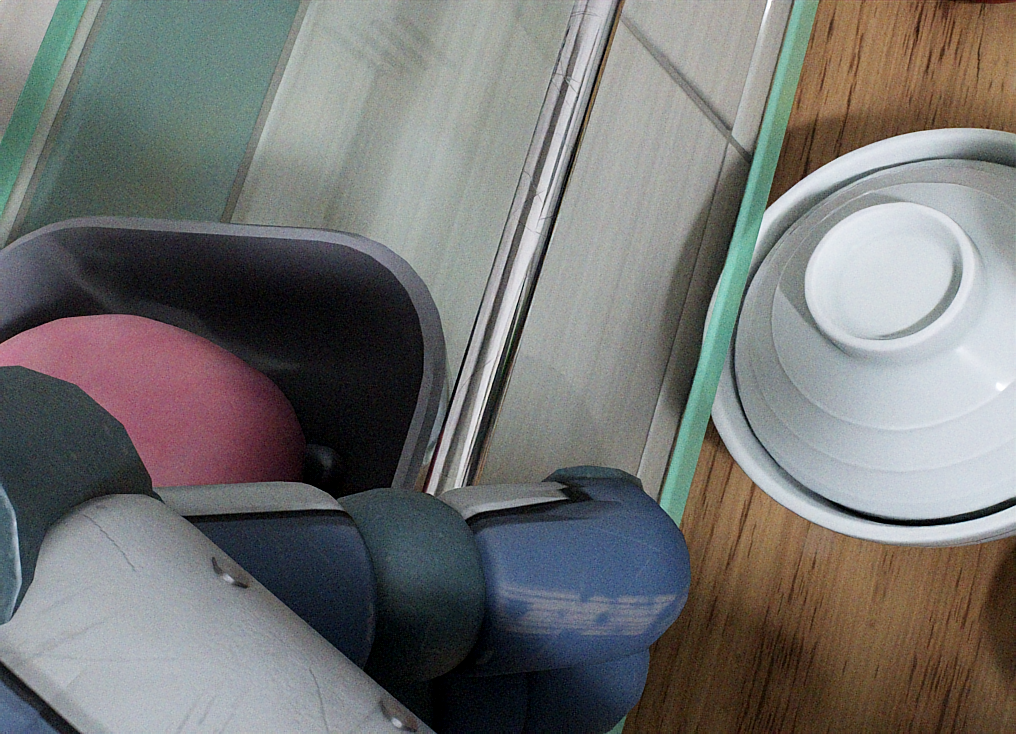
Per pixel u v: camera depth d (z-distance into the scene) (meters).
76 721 0.082
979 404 0.455
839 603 0.543
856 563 0.546
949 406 0.457
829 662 0.538
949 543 0.468
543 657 0.129
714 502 0.573
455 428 0.223
